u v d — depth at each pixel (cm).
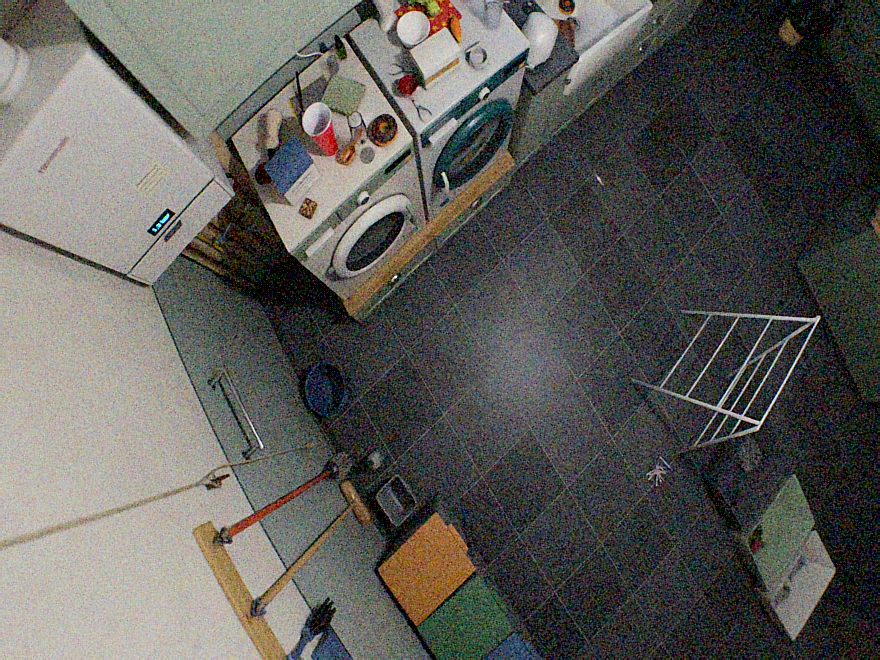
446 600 186.9
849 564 239.6
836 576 238.5
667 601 238.7
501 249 265.5
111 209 94.6
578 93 232.1
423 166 174.5
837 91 289.9
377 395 253.7
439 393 254.3
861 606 234.8
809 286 256.4
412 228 221.2
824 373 257.9
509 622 184.2
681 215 270.5
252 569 110.0
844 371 257.8
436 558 187.2
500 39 155.4
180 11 74.5
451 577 186.2
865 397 243.1
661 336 260.0
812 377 257.5
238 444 143.3
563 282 263.4
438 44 143.7
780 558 222.8
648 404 254.5
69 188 79.4
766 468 238.1
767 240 269.7
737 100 284.0
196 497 104.3
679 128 279.0
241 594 96.8
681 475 249.0
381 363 256.0
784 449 225.9
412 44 147.2
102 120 76.1
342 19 153.5
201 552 93.8
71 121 69.6
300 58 153.2
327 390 252.8
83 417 77.3
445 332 258.8
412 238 232.7
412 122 150.3
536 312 260.9
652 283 264.2
